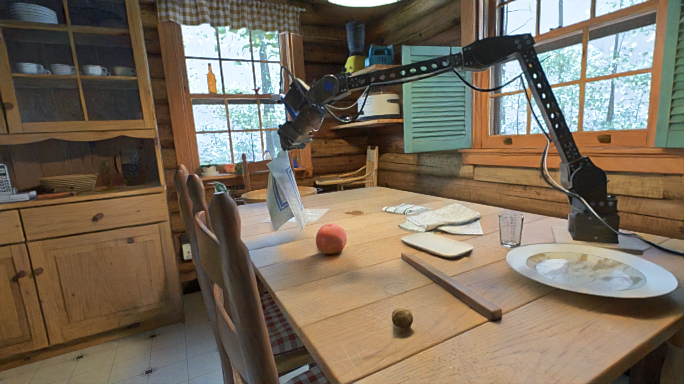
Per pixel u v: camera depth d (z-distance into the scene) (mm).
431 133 1770
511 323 502
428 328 502
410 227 1029
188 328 1913
